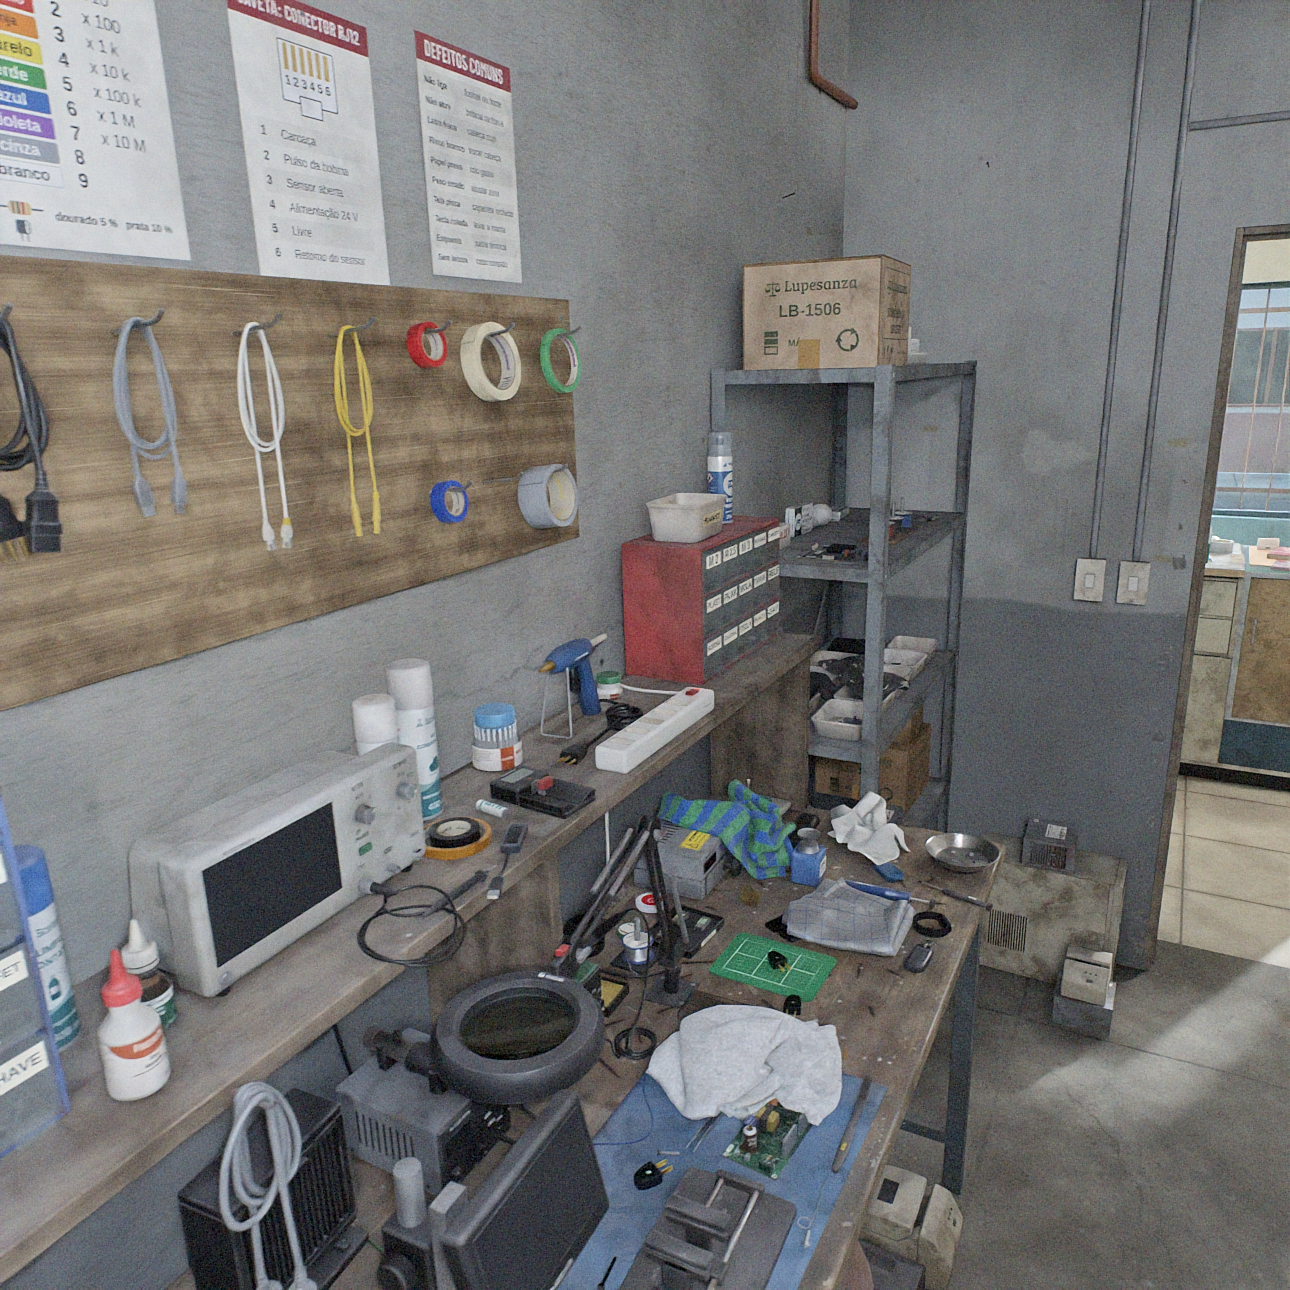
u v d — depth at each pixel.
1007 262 2.687
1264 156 2.368
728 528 1.921
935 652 2.958
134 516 1.001
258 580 1.145
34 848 0.837
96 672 0.983
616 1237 1.127
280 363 1.140
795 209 2.523
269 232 1.119
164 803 1.084
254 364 1.108
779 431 2.590
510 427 1.538
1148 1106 2.455
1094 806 2.943
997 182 2.650
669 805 1.977
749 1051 1.352
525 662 1.670
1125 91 2.466
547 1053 1.024
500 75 1.442
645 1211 1.160
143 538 1.012
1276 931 3.176
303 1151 1.034
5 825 0.716
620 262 1.802
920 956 1.624
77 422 0.939
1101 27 2.456
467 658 1.530
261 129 1.095
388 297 1.279
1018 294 2.694
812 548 2.332
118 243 0.966
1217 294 2.481
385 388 1.292
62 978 0.852
